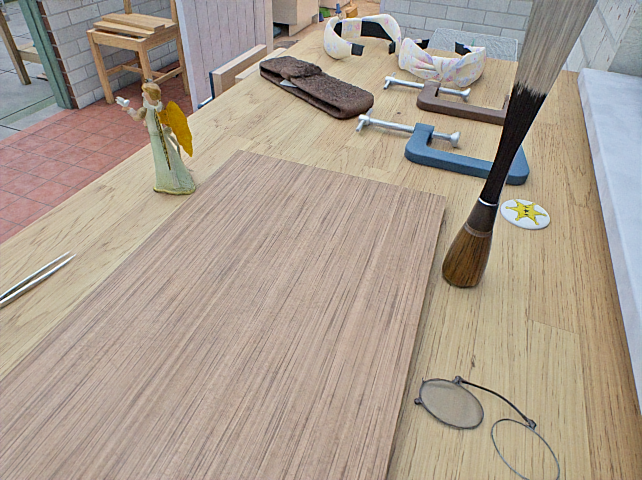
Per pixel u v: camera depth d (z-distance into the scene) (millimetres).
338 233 448
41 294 393
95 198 505
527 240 481
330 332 352
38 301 386
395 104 745
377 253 427
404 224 464
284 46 3663
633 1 702
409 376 345
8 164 2124
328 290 387
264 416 297
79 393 304
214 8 2456
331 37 884
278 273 401
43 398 300
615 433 316
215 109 700
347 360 333
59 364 320
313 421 295
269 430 289
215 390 310
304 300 377
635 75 724
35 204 1893
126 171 551
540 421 321
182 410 297
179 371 320
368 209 482
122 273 392
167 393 306
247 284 389
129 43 2358
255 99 736
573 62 1035
